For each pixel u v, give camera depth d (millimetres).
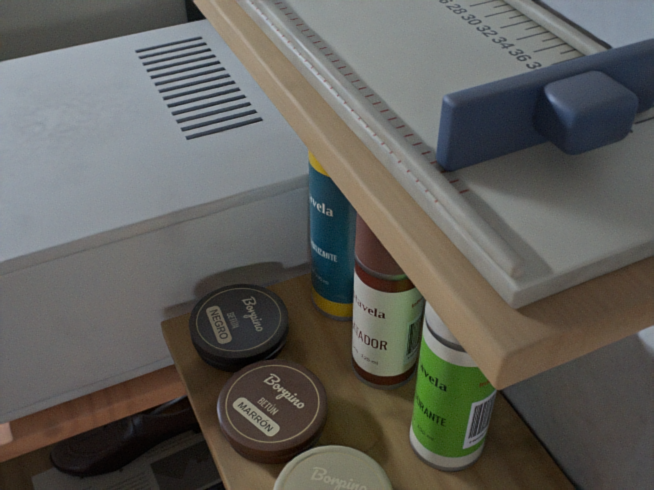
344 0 397
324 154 328
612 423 457
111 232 568
